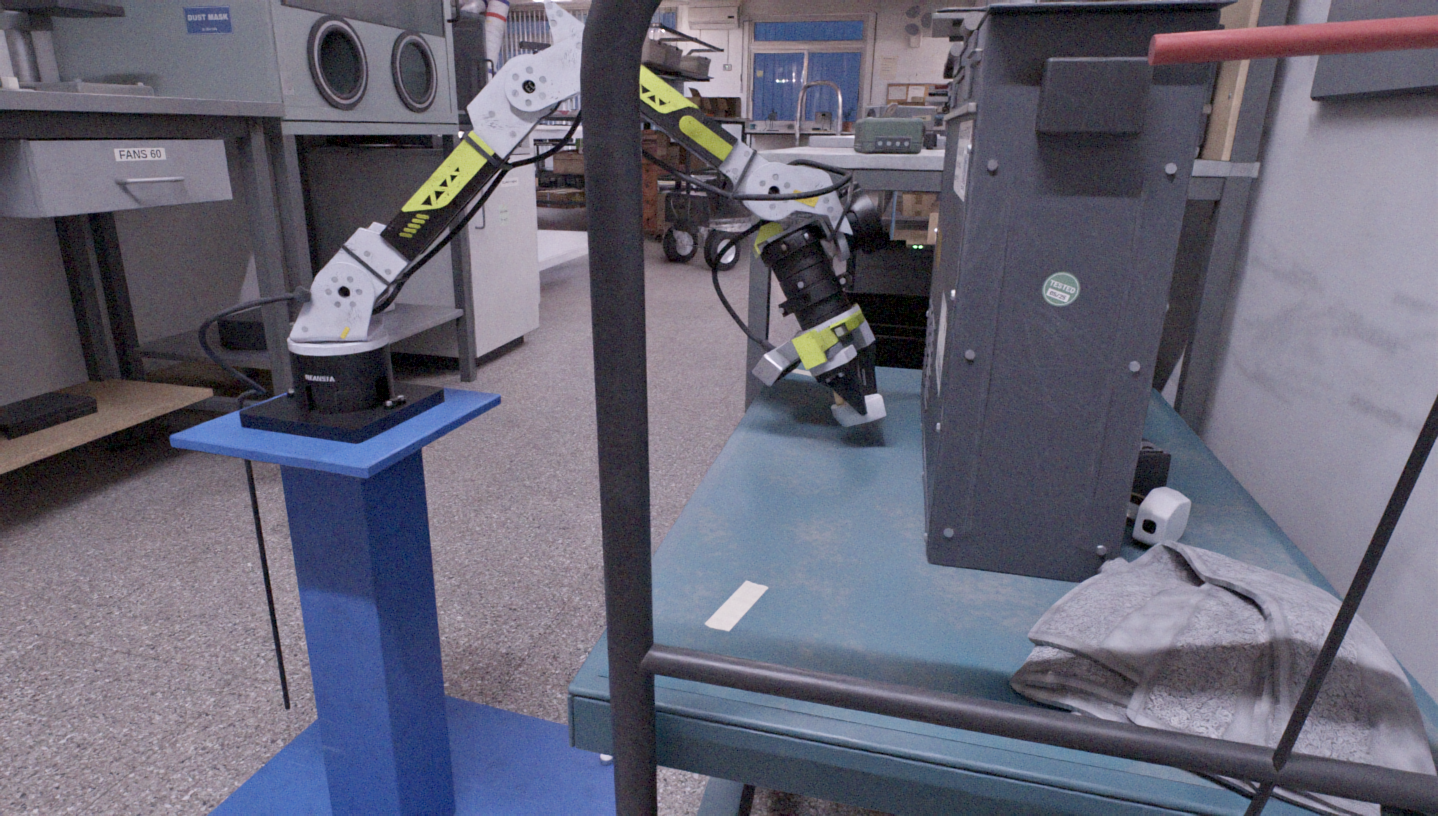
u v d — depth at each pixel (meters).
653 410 2.632
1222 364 1.180
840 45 11.127
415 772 0.966
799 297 0.839
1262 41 0.275
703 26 11.344
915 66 10.941
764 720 0.471
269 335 2.000
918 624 0.564
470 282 2.885
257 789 1.095
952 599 0.595
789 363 0.873
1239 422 1.102
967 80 0.621
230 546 1.751
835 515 0.723
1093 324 0.562
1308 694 0.352
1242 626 0.465
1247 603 0.490
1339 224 0.889
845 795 0.468
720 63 11.563
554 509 1.939
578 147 8.849
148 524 1.843
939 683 0.504
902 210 6.308
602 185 0.347
